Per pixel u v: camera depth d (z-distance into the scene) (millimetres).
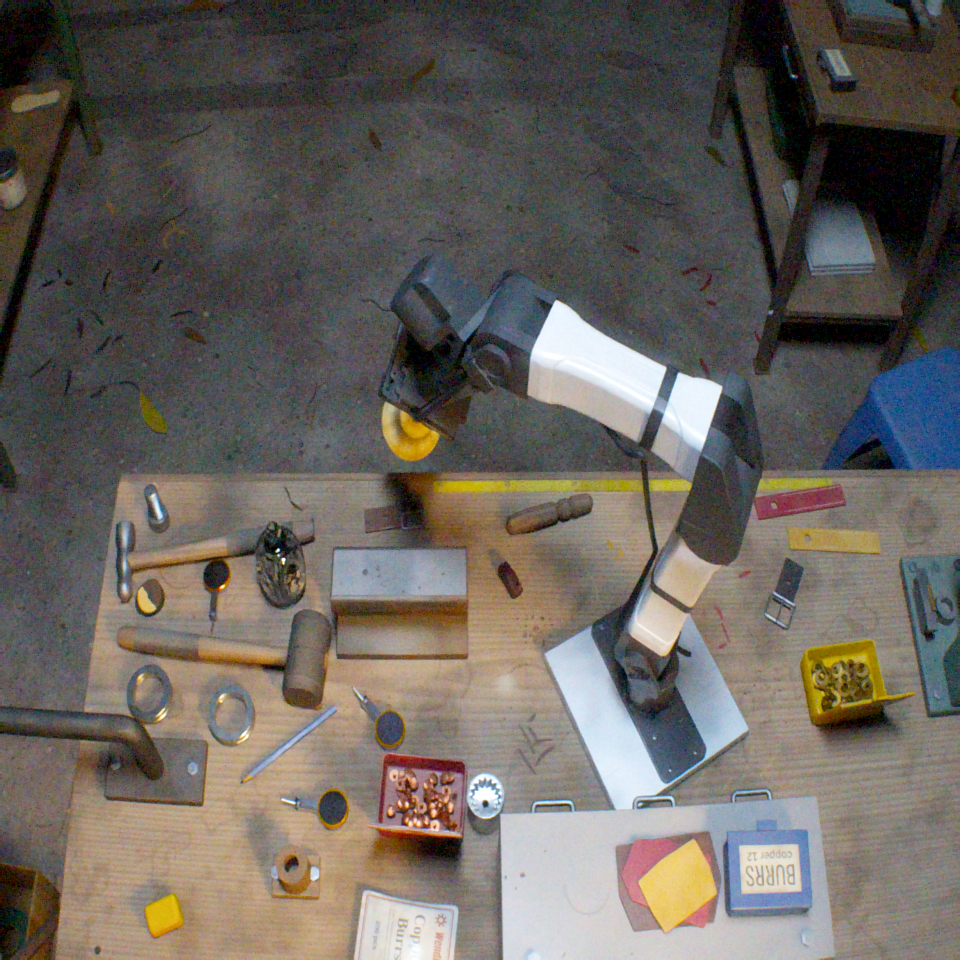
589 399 961
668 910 1039
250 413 2545
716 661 1340
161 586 1368
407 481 1463
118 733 1142
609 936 1034
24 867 1842
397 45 3259
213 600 1349
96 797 1224
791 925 1038
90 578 2308
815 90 2048
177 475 1459
